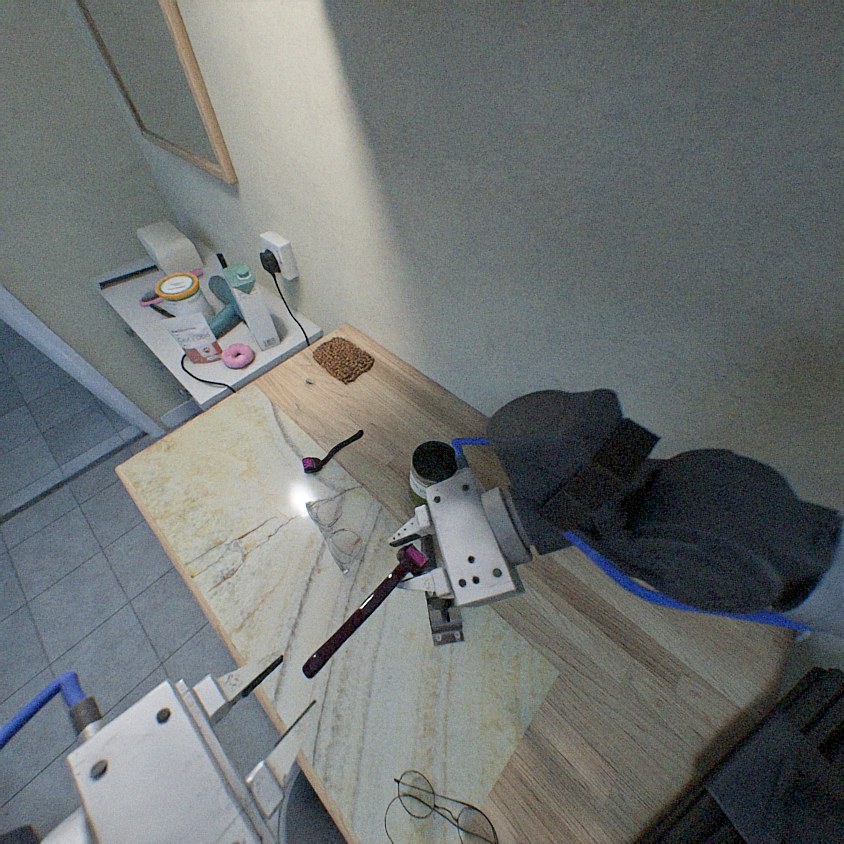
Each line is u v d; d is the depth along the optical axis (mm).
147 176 1123
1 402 1886
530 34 281
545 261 389
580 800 365
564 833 352
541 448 188
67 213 1042
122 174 1078
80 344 1270
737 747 381
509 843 349
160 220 1219
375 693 418
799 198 237
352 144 479
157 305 1010
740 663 430
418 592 481
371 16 359
